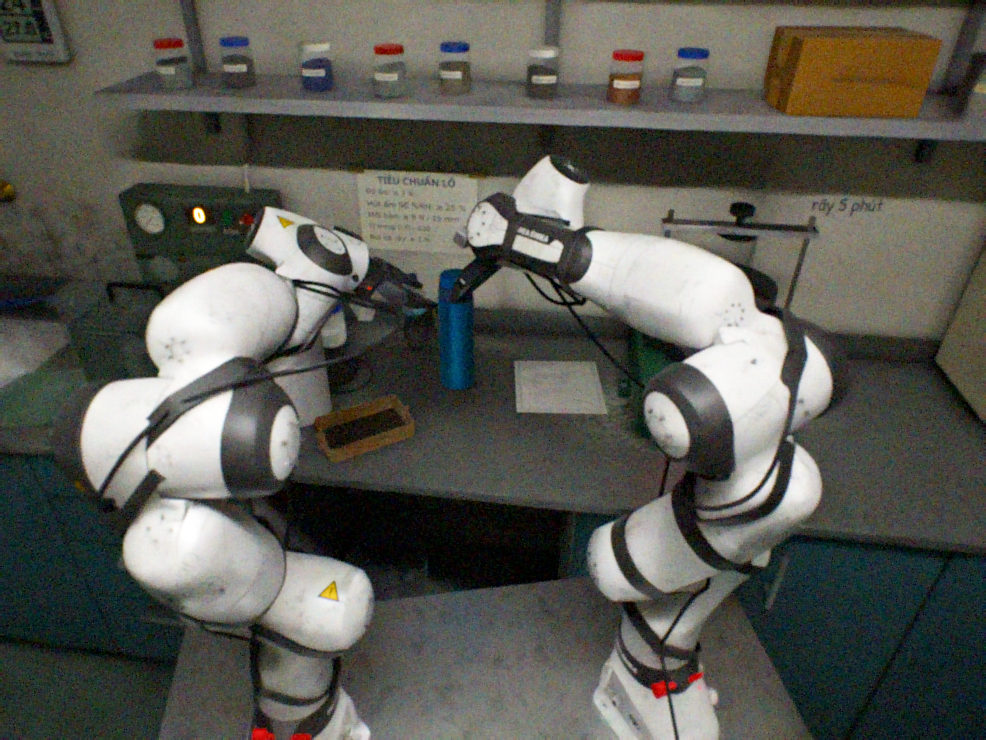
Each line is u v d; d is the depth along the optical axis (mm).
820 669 1481
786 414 638
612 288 756
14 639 2005
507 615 1208
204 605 634
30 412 1505
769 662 1133
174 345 615
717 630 1184
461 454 1397
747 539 698
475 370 1655
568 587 1259
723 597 906
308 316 950
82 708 1831
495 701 1076
